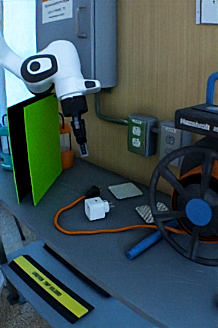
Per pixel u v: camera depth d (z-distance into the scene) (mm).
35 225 783
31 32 1463
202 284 560
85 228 775
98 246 701
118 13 881
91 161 1213
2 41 800
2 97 1951
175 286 562
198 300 518
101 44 883
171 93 833
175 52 778
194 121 482
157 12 774
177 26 743
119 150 1069
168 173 581
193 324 460
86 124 1170
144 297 537
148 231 759
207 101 588
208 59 709
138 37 856
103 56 904
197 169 558
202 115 470
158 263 636
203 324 457
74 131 762
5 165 1132
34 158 859
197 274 592
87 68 901
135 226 758
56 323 997
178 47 765
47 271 1286
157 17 780
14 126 828
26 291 1156
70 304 1080
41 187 929
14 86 1766
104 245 705
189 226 575
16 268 1281
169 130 814
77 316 1020
